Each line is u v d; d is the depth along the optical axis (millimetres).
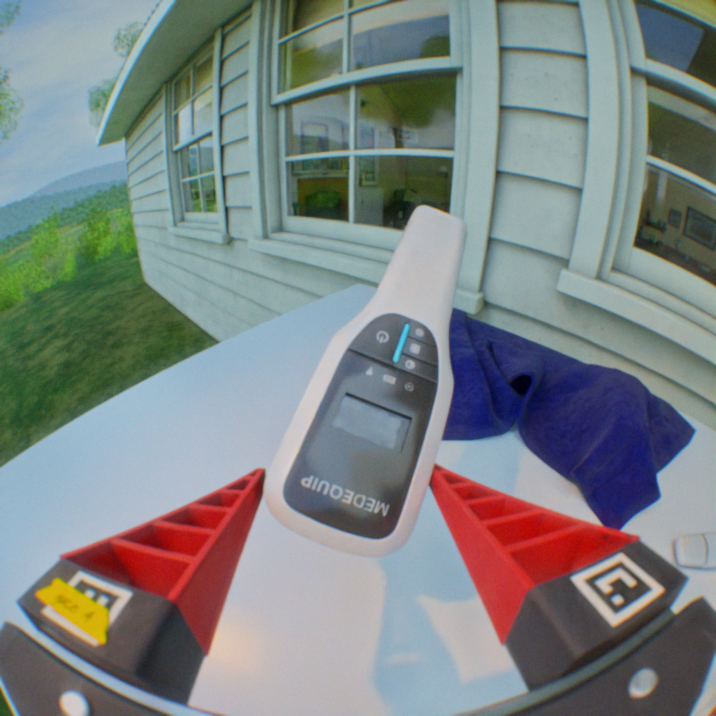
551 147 488
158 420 354
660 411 333
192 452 317
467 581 206
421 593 201
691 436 293
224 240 1496
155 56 901
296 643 163
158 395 396
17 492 204
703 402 427
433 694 124
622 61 248
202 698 106
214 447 326
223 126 1175
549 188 546
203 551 64
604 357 612
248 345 513
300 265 1233
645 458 219
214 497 100
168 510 250
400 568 221
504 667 134
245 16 728
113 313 2784
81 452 288
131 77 1039
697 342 378
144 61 904
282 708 113
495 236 679
